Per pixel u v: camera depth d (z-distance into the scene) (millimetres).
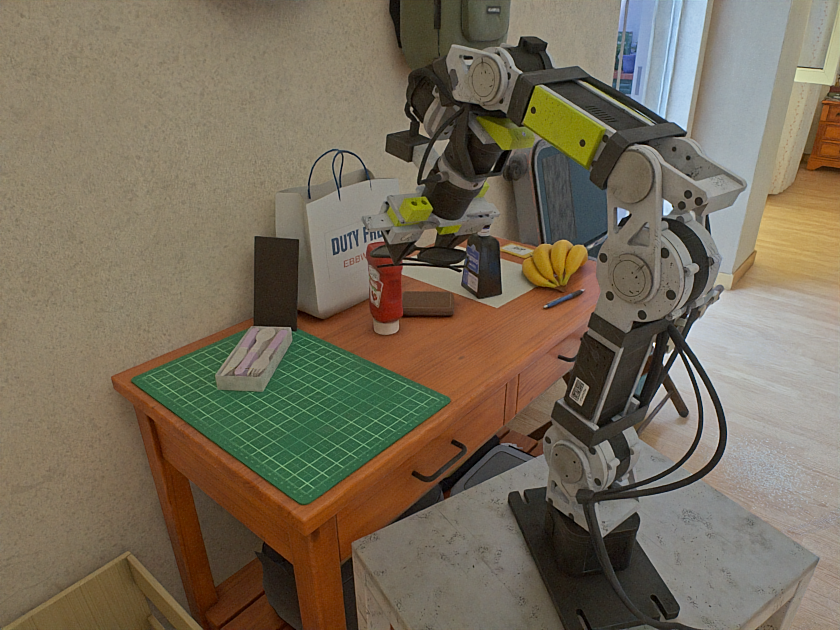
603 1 1983
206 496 1257
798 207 4707
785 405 2249
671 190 459
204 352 1062
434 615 628
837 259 3657
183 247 1057
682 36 2884
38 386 927
